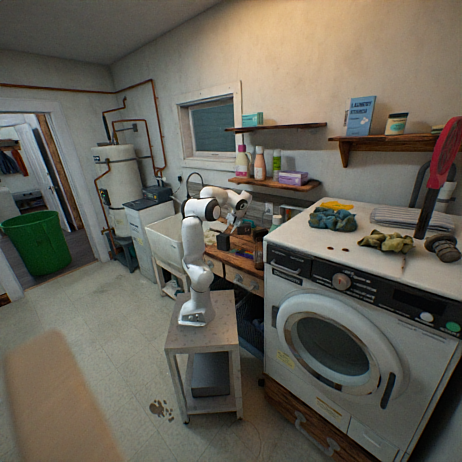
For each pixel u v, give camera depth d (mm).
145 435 1394
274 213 1889
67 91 2590
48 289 2818
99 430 71
